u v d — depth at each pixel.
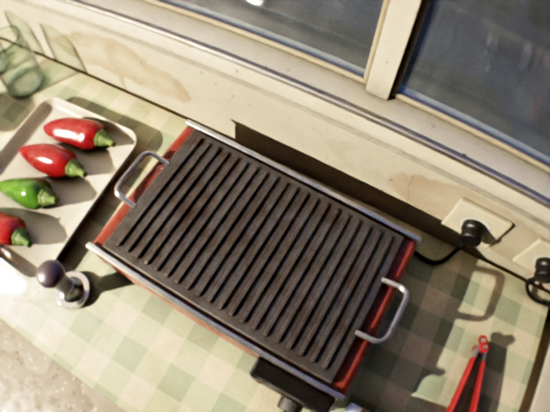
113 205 0.690
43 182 0.658
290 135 0.681
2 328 1.388
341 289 0.565
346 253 0.588
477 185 0.574
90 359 0.581
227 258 0.576
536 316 0.642
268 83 0.613
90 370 0.574
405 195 0.663
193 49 0.626
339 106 0.583
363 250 0.591
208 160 0.637
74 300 0.604
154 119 0.770
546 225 0.558
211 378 0.582
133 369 0.580
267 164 0.649
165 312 0.619
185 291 0.553
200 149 0.649
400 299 0.647
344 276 0.570
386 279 0.571
